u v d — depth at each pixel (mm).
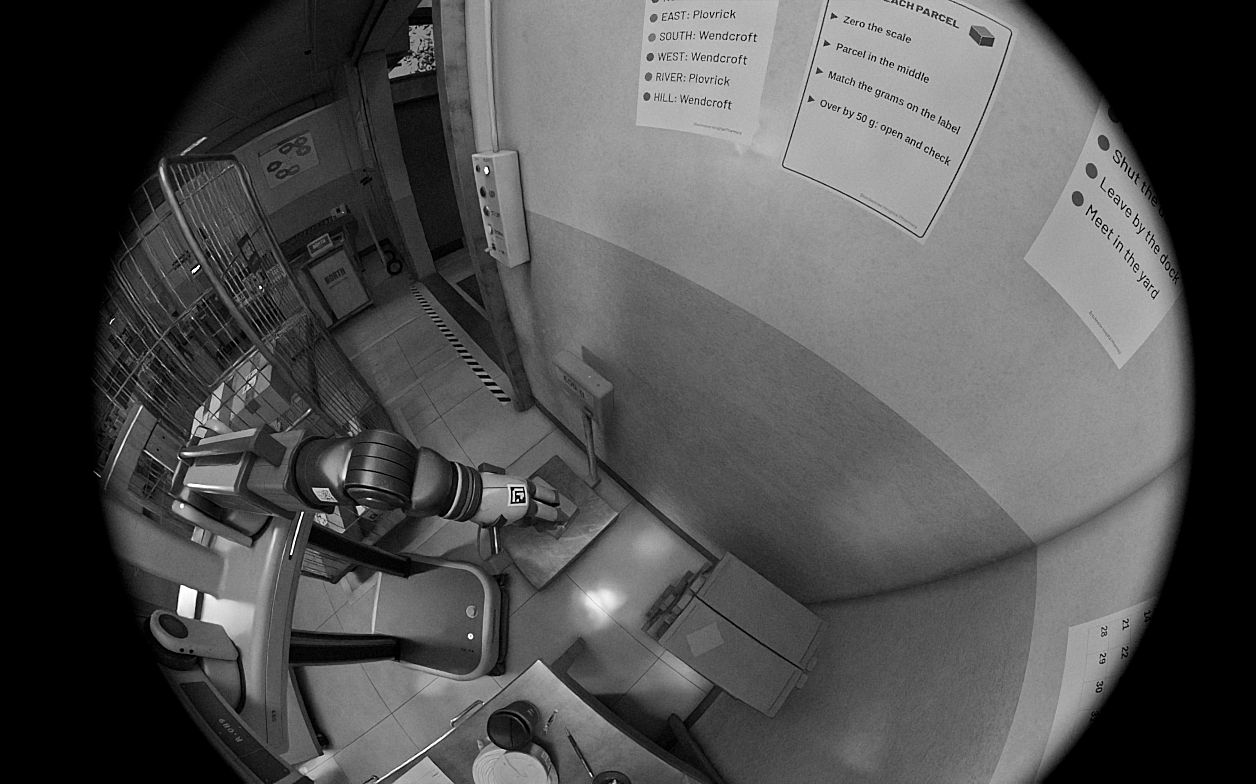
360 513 979
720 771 466
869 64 151
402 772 235
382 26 547
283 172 1427
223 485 134
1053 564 177
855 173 251
